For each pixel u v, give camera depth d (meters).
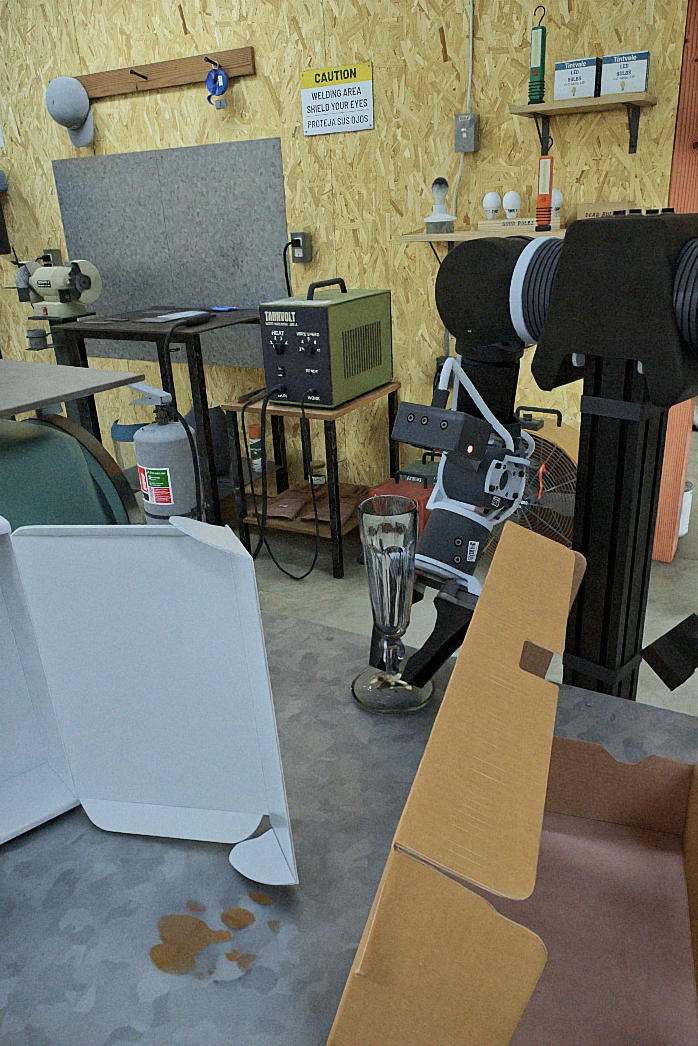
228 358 3.490
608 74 2.287
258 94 2.967
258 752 0.511
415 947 0.244
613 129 2.428
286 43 2.842
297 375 2.653
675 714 0.641
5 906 0.492
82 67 3.316
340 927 0.466
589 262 0.672
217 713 0.507
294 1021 0.413
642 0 2.273
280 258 3.174
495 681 0.318
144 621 0.494
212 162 3.169
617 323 0.670
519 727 0.297
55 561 0.493
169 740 0.525
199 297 3.447
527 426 2.523
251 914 0.477
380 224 2.914
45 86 3.447
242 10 2.878
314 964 0.444
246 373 3.474
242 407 2.763
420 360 3.034
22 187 3.730
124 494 0.800
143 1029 0.413
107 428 4.045
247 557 0.402
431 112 2.678
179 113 3.165
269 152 3.028
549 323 0.717
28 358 4.150
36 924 0.478
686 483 3.062
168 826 0.537
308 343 2.585
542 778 0.275
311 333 2.565
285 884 0.479
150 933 0.468
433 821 0.243
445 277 0.795
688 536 3.053
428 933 0.239
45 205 3.700
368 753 0.613
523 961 0.229
